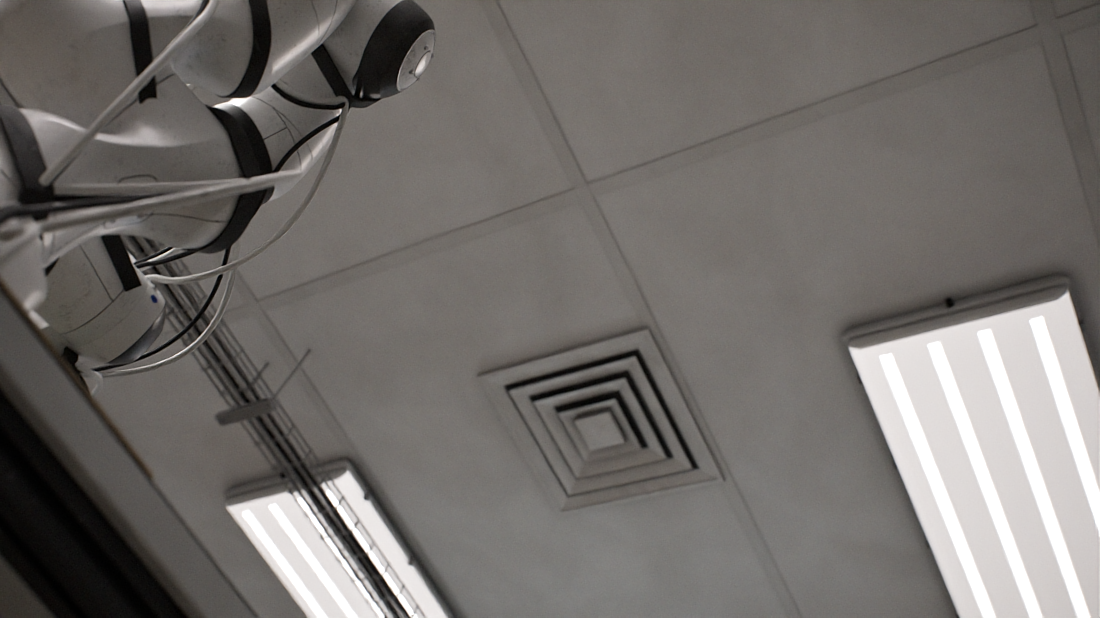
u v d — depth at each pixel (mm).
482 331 3322
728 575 3601
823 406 3158
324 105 1125
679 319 3124
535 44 2794
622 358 3244
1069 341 2768
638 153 2883
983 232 2762
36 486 571
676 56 2719
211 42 936
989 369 2864
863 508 3317
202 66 960
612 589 3771
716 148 2819
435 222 3156
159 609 607
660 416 3311
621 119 2844
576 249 3086
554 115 2886
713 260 2996
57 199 748
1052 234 2720
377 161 3096
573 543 3701
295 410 3696
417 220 3168
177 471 4011
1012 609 3268
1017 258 2776
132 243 3110
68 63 847
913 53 2573
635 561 3673
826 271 2928
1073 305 2758
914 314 2909
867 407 3123
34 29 841
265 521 3903
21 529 556
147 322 1050
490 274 3204
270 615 4328
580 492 3549
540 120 2900
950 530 3170
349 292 3371
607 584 3765
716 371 3187
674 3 2651
